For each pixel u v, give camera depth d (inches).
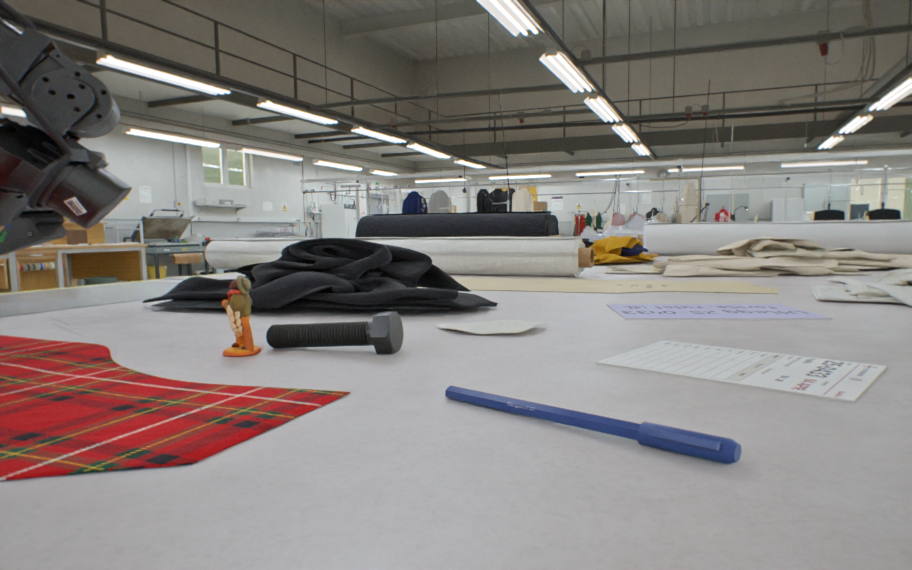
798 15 524.16
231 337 20.74
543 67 613.87
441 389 13.66
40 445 10.01
